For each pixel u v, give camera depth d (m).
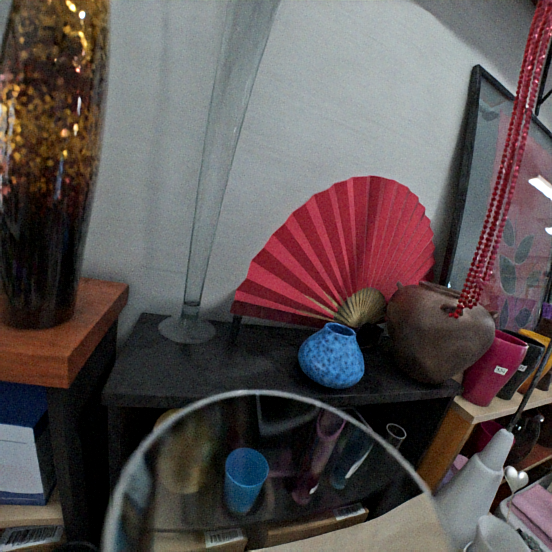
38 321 0.271
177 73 0.442
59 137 0.227
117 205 0.474
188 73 0.448
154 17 0.402
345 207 0.454
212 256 0.554
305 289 0.462
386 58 0.545
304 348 0.430
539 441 0.934
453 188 0.699
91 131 0.256
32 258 0.246
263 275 0.405
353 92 0.546
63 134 0.229
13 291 0.247
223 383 0.370
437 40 0.568
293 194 0.570
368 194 0.485
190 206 0.515
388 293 0.611
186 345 0.446
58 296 0.281
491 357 0.514
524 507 0.511
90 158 0.266
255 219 0.560
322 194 0.419
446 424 0.557
